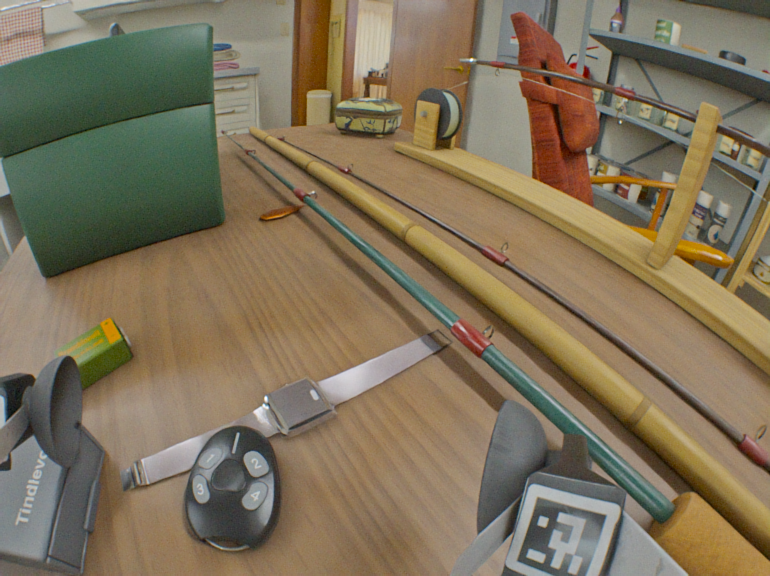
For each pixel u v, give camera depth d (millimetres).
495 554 105
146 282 228
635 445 142
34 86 140
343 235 274
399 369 183
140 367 164
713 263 391
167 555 91
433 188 425
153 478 115
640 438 143
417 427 156
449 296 242
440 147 567
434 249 263
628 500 117
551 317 230
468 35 1917
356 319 215
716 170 1069
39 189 181
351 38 3296
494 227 345
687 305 247
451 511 121
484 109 2205
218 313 209
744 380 175
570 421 137
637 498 105
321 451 142
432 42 2201
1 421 51
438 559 104
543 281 268
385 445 147
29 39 953
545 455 75
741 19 668
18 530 59
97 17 1236
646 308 249
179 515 106
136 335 184
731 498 92
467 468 138
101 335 156
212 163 269
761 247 958
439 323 218
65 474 85
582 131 641
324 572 98
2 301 187
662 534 87
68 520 77
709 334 223
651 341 213
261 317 210
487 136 2275
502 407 81
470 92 2247
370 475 134
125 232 251
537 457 71
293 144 577
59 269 223
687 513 83
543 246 321
